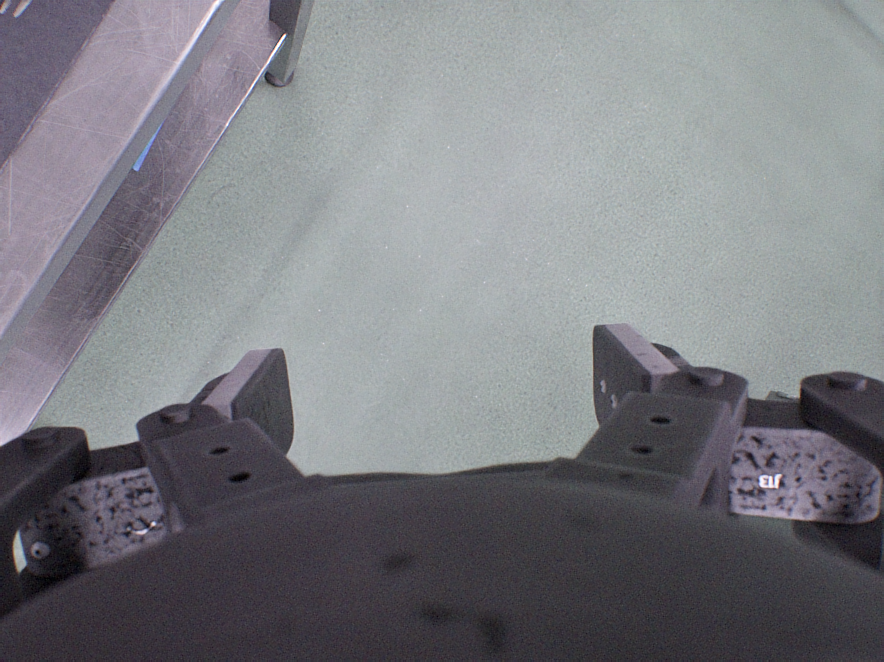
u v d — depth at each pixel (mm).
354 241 1266
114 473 108
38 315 884
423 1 1250
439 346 1327
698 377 110
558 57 1321
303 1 788
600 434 83
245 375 136
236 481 81
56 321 889
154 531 111
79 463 107
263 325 1244
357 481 92
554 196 1350
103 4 326
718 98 1410
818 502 106
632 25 1349
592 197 1369
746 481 109
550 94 1325
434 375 1331
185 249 1199
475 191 1311
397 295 1297
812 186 1486
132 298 1188
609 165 1370
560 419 1406
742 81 1419
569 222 1363
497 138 1310
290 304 1251
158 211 904
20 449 106
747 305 1480
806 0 1434
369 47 1236
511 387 1372
